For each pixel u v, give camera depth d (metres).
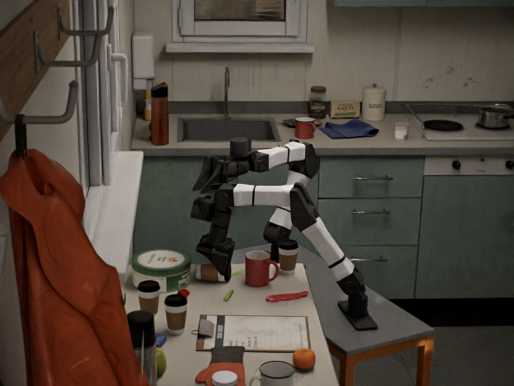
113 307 1.228
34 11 1.462
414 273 4.366
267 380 2.439
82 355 1.211
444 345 4.361
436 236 4.314
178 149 4.091
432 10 4.571
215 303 3.014
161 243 4.250
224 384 2.341
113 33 2.880
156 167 4.137
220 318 2.904
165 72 4.593
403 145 4.179
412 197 4.263
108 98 2.611
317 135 4.313
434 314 4.514
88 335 1.212
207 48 4.470
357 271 3.081
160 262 3.115
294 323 2.880
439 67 4.661
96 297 1.207
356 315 3.070
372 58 4.628
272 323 2.878
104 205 2.636
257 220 4.241
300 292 3.076
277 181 4.189
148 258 3.145
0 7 1.253
